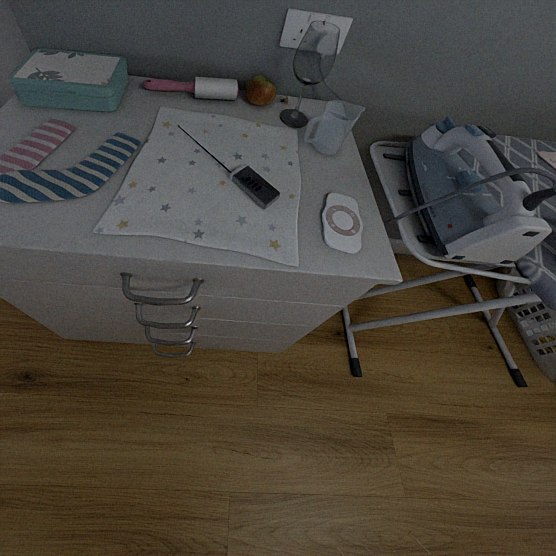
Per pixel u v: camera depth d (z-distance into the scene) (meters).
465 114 0.819
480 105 0.795
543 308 1.285
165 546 0.764
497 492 0.914
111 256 0.427
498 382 1.122
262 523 0.811
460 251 0.447
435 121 0.841
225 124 0.653
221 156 0.585
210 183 0.535
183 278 0.517
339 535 0.814
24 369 0.968
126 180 0.513
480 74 0.726
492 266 0.923
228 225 0.481
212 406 0.966
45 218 0.451
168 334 0.868
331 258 0.467
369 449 0.944
